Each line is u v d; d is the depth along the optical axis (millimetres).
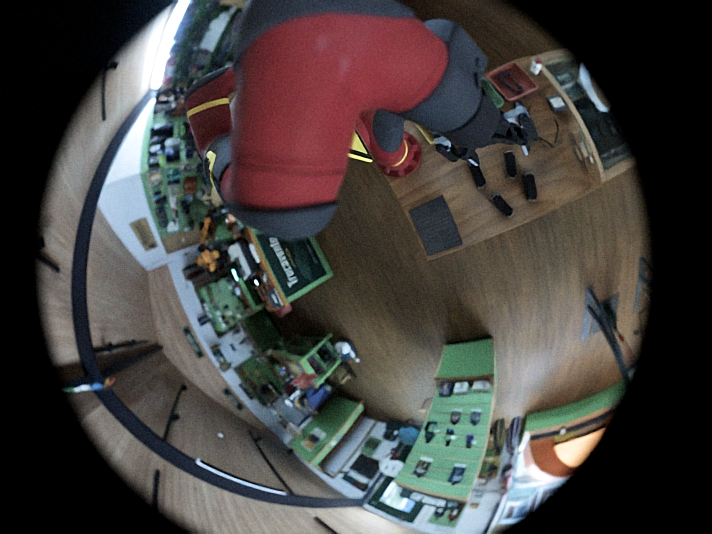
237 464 1202
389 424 3022
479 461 431
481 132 104
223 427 2099
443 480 437
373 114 311
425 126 118
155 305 2851
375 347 2508
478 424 710
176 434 853
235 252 1752
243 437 2292
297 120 63
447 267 1501
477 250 1273
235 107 60
